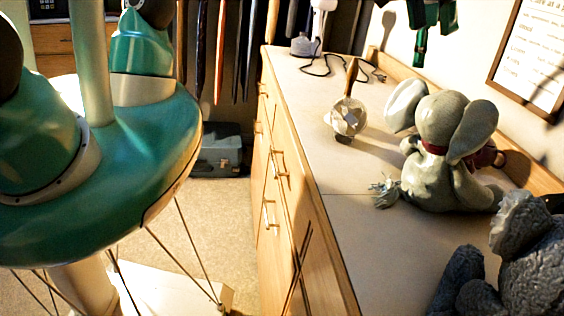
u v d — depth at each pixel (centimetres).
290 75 95.1
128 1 47.8
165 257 131.8
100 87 40.1
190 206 163.4
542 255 17.7
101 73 39.2
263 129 118.7
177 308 90.7
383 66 121.8
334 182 49.2
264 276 101.5
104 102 41.7
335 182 49.2
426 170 42.8
